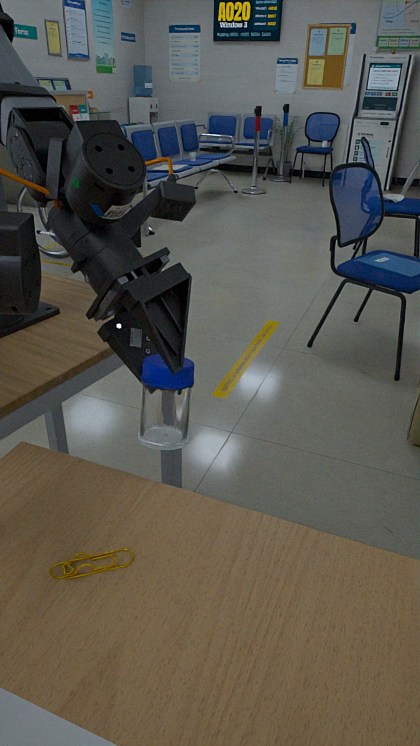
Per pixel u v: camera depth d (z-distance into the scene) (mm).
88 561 486
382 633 429
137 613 440
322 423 2082
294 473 1810
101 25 6588
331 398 2249
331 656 411
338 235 2375
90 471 597
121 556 492
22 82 550
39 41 5664
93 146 443
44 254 3986
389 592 464
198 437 1981
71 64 6217
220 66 7354
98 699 378
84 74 6477
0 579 466
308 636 425
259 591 462
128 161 457
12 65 562
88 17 6330
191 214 5301
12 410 661
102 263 502
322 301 3255
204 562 488
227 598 455
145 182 4289
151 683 389
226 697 381
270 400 2224
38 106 530
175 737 357
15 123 517
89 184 445
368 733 362
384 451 1931
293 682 392
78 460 614
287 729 363
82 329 847
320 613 444
